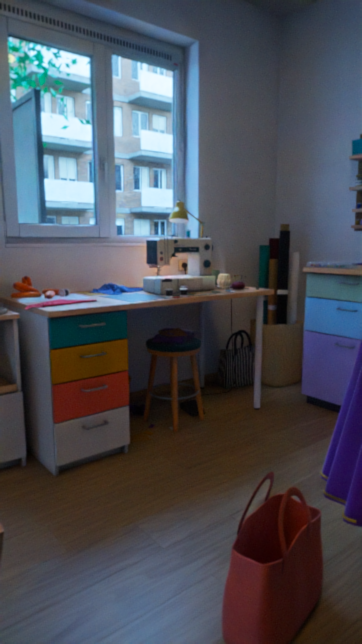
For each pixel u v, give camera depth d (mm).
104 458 2229
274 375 3298
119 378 2176
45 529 1678
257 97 3345
